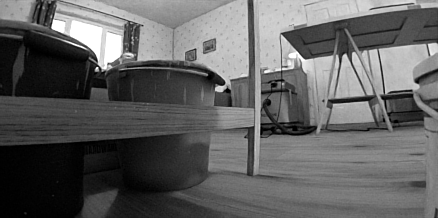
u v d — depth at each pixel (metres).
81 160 0.252
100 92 0.495
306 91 2.708
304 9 2.773
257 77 0.453
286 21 2.977
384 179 0.297
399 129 1.082
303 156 0.617
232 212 0.261
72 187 0.219
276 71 2.639
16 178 0.142
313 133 1.424
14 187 0.139
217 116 0.330
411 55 1.864
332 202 0.253
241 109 0.395
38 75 0.164
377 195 0.241
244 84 2.963
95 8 3.044
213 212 0.264
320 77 2.678
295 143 0.950
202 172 0.409
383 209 0.196
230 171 0.498
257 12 0.462
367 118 2.270
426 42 1.189
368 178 0.322
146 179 0.347
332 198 0.267
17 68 0.141
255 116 0.445
